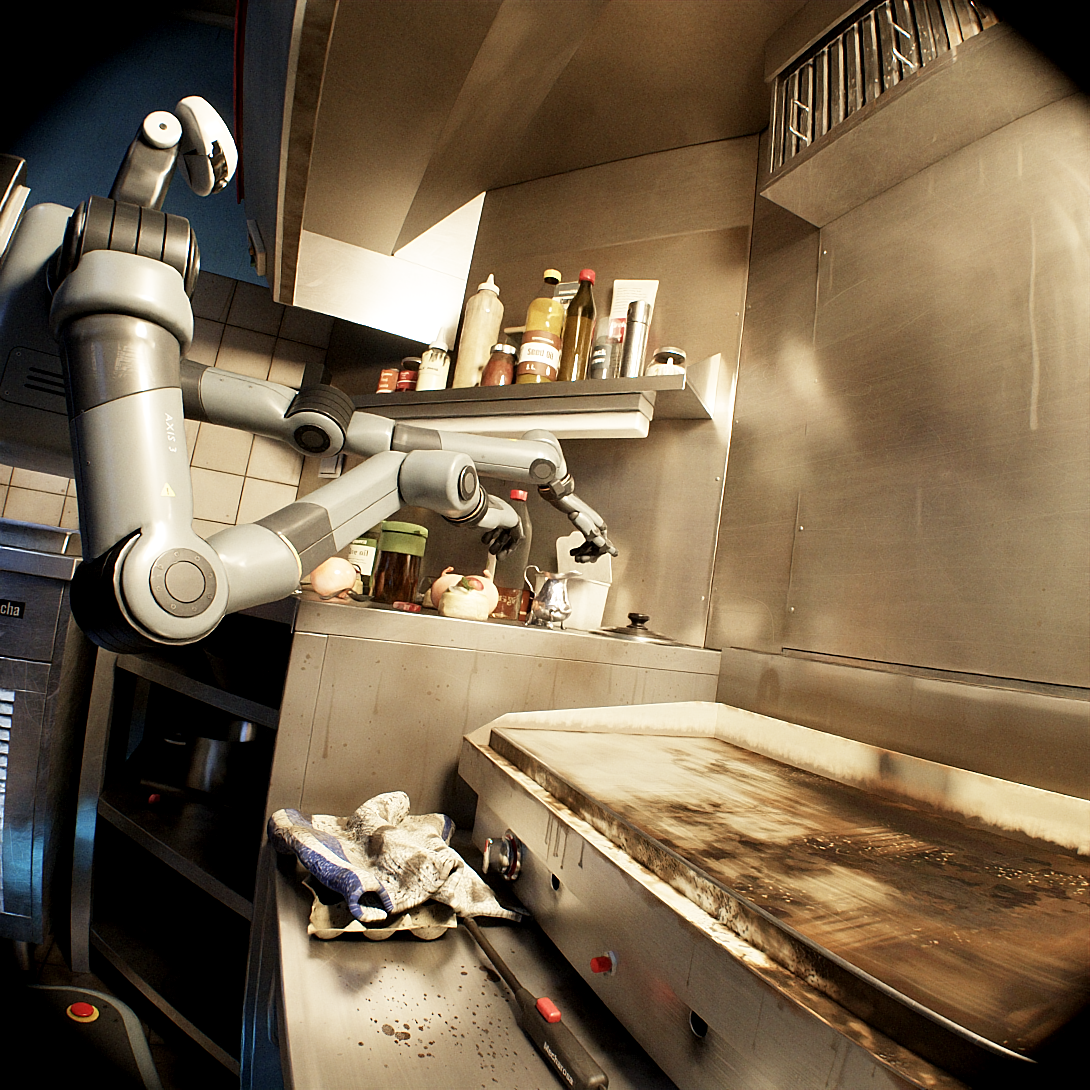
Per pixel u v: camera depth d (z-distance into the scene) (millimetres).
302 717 802
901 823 614
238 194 1333
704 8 1000
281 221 1066
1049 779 589
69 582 1005
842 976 314
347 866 578
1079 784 560
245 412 846
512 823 650
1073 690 602
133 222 434
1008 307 732
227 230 1717
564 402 1234
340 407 889
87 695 1181
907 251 891
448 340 1582
